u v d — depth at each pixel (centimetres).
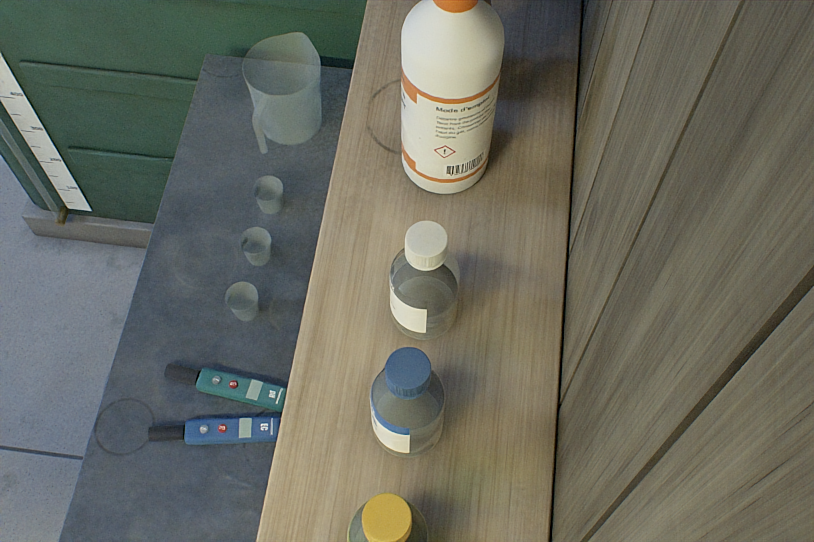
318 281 85.5
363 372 81.4
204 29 158.8
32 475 206.3
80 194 215.6
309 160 143.6
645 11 60.1
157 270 134.5
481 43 73.0
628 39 66.0
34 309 225.3
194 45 163.0
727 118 37.0
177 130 187.4
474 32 72.4
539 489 76.6
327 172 142.6
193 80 171.1
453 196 89.9
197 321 130.8
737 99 35.9
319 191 140.9
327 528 75.1
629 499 47.0
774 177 30.4
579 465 65.0
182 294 132.7
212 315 131.2
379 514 62.1
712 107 39.6
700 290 38.0
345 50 158.8
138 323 130.6
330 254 86.8
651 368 45.5
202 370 125.2
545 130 93.6
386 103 95.1
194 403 125.1
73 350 220.4
